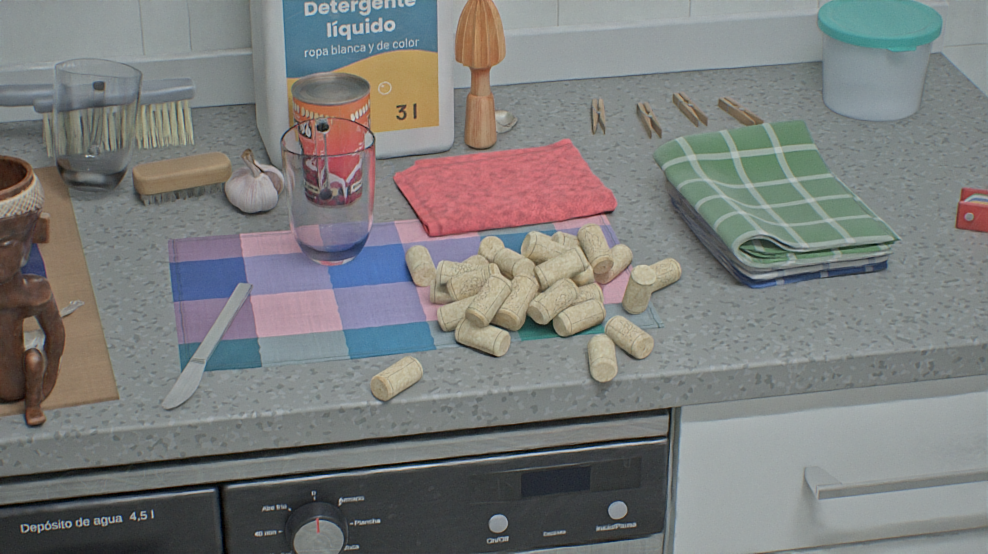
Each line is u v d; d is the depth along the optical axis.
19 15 2.038
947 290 1.749
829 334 1.680
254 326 1.689
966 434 1.729
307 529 1.616
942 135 2.044
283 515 1.631
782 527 1.739
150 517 1.607
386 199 1.910
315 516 1.615
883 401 1.695
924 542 1.778
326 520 1.617
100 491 1.589
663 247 1.821
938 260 1.799
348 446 1.618
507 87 2.156
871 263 1.774
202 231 1.850
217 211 1.887
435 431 1.608
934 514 1.765
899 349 1.659
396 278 1.765
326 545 1.628
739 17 2.179
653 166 1.977
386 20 1.912
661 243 1.828
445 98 1.968
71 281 1.755
